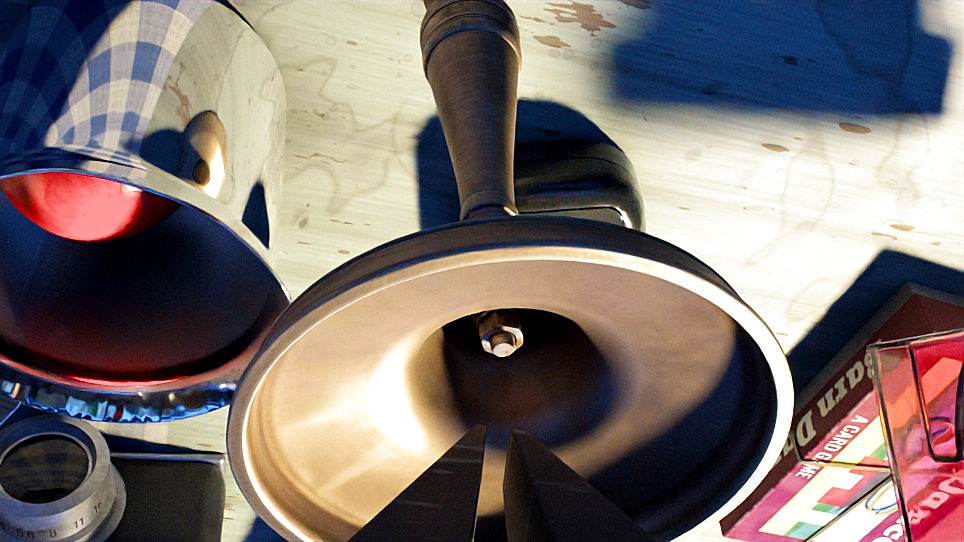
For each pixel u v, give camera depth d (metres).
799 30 0.380
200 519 0.492
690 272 0.170
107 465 0.467
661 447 0.219
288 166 0.403
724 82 0.393
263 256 0.291
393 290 0.181
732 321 0.190
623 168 0.400
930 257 0.465
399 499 0.123
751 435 0.209
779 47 0.384
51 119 0.287
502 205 0.237
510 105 0.263
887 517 0.547
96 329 0.355
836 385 0.496
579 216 0.391
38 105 0.293
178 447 0.514
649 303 0.189
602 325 0.197
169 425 0.502
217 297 0.362
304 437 0.206
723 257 0.455
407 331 0.193
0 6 0.349
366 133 0.396
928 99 0.405
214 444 0.515
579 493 0.129
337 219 0.423
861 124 0.411
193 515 0.492
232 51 0.338
